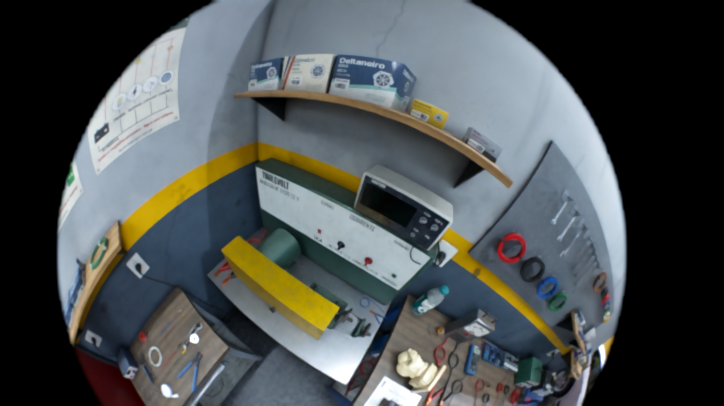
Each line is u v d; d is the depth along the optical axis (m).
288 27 0.226
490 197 0.413
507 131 0.249
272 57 0.365
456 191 0.476
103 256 0.169
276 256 0.732
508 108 0.198
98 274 0.138
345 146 0.577
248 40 0.238
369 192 0.514
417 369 0.578
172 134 0.332
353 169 0.630
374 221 0.593
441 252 0.637
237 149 0.680
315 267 0.970
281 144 0.702
